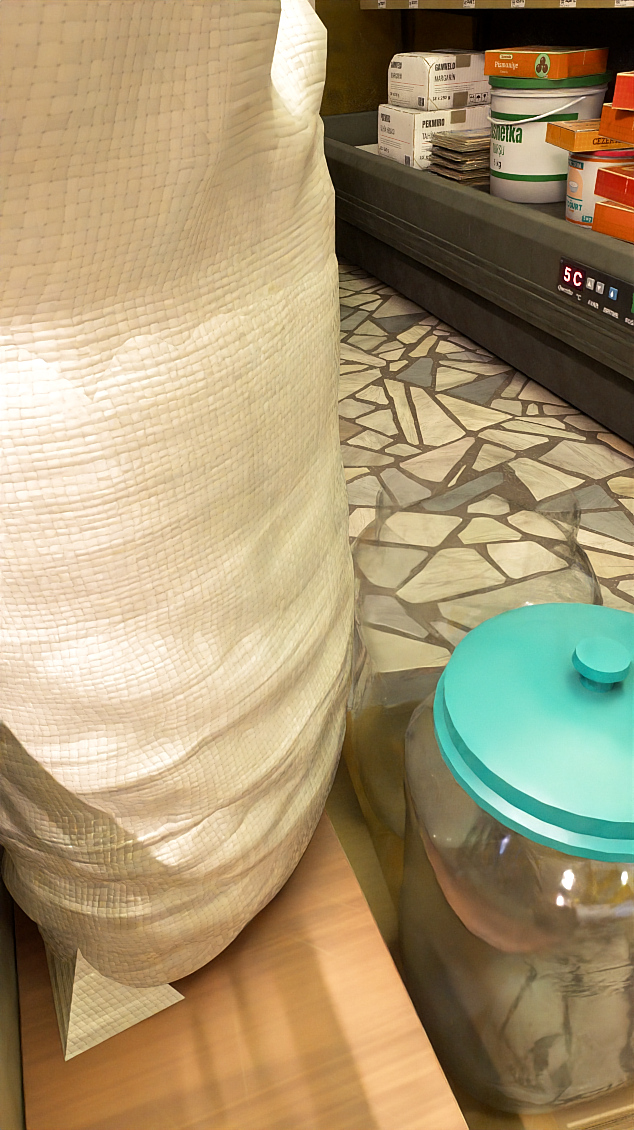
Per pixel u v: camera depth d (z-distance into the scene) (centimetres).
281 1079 36.7
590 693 33.0
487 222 164.1
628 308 130.1
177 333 22.6
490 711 33.0
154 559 25.5
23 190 17.5
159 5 16.1
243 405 25.5
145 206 19.5
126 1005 38.6
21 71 15.2
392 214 204.8
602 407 152.4
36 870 35.0
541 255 149.4
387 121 234.3
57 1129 35.5
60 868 33.6
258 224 24.0
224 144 19.6
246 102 20.1
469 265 174.4
